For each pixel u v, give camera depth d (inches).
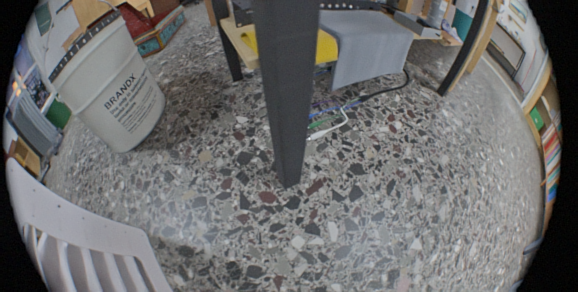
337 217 13.48
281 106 6.28
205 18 44.65
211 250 12.11
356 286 9.88
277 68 4.87
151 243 11.85
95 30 7.18
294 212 13.96
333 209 13.90
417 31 13.90
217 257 11.79
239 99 21.52
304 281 10.63
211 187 15.36
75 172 15.61
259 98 21.42
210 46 31.10
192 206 14.29
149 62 31.49
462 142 16.40
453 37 20.76
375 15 14.23
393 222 12.60
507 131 16.47
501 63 48.80
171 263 11.02
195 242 12.42
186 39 35.59
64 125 23.43
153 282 8.23
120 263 7.62
